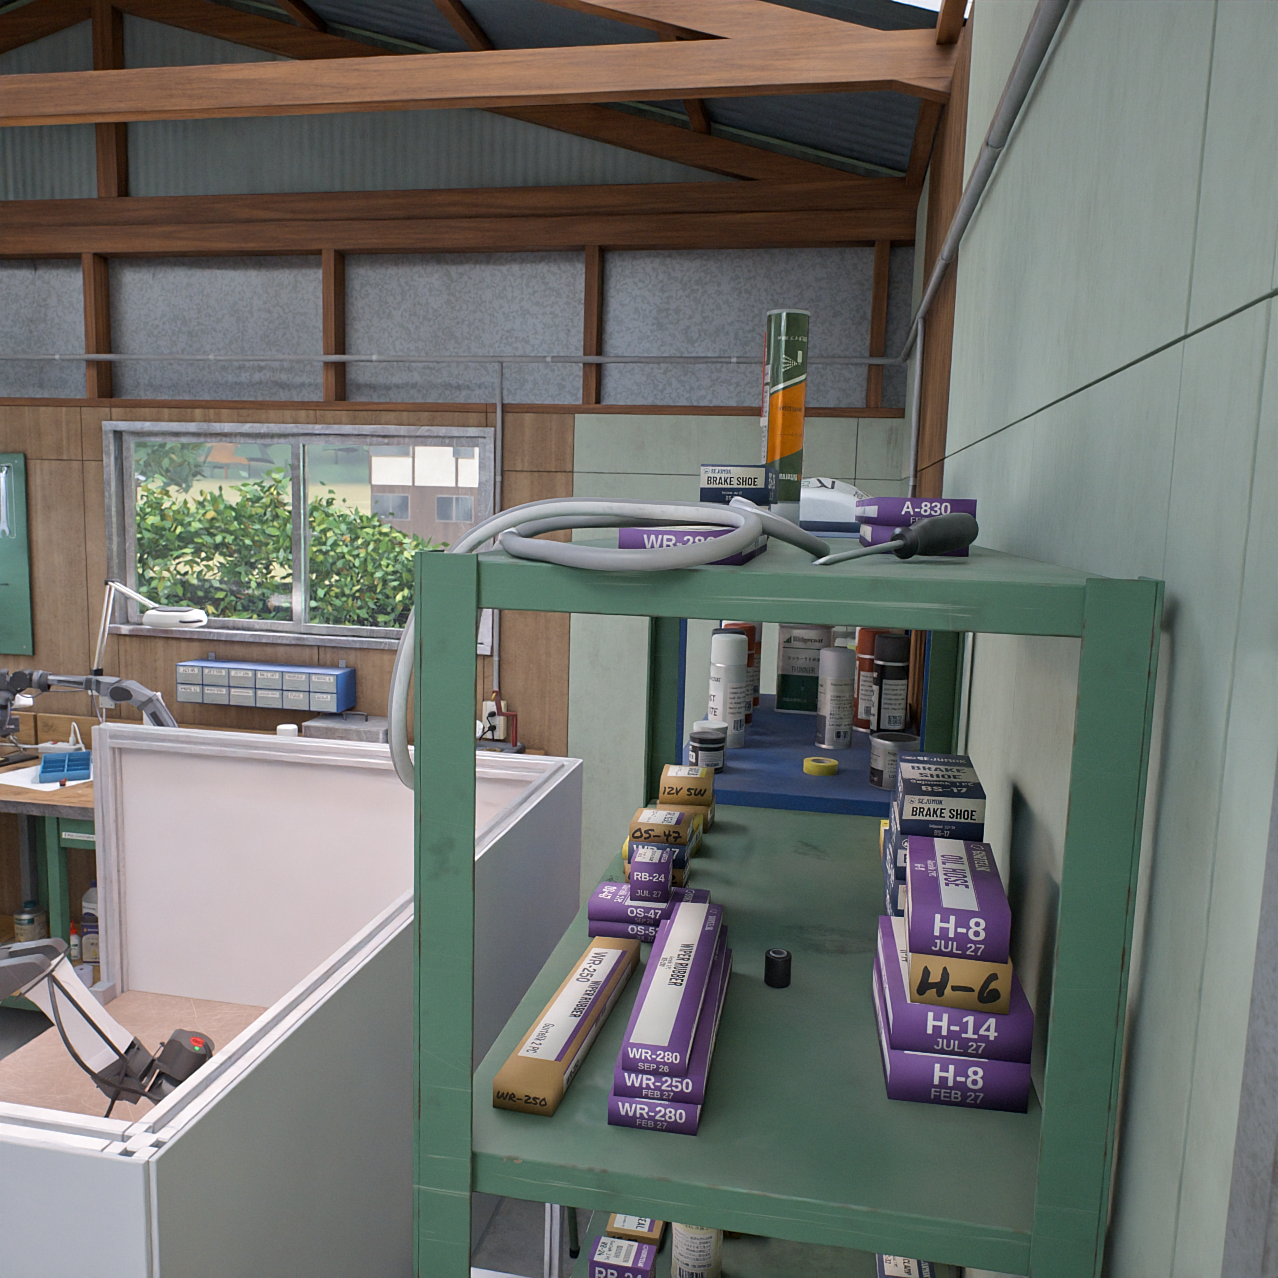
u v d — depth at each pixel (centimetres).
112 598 381.9
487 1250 259.8
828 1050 83.7
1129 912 59.2
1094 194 83.9
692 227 329.7
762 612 61.5
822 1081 79.2
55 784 342.1
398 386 362.4
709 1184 66.7
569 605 63.6
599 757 355.9
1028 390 109.8
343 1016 108.2
